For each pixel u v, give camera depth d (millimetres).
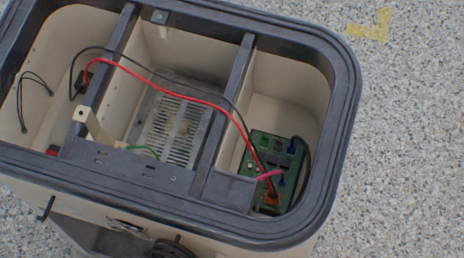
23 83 1126
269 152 1195
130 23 1081
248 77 1129
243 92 1118
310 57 1062
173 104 1196
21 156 967
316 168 949
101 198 934
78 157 970
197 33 1110
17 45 1061
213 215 923
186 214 919
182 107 1193
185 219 913
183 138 1168
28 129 1193
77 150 975
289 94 1220
